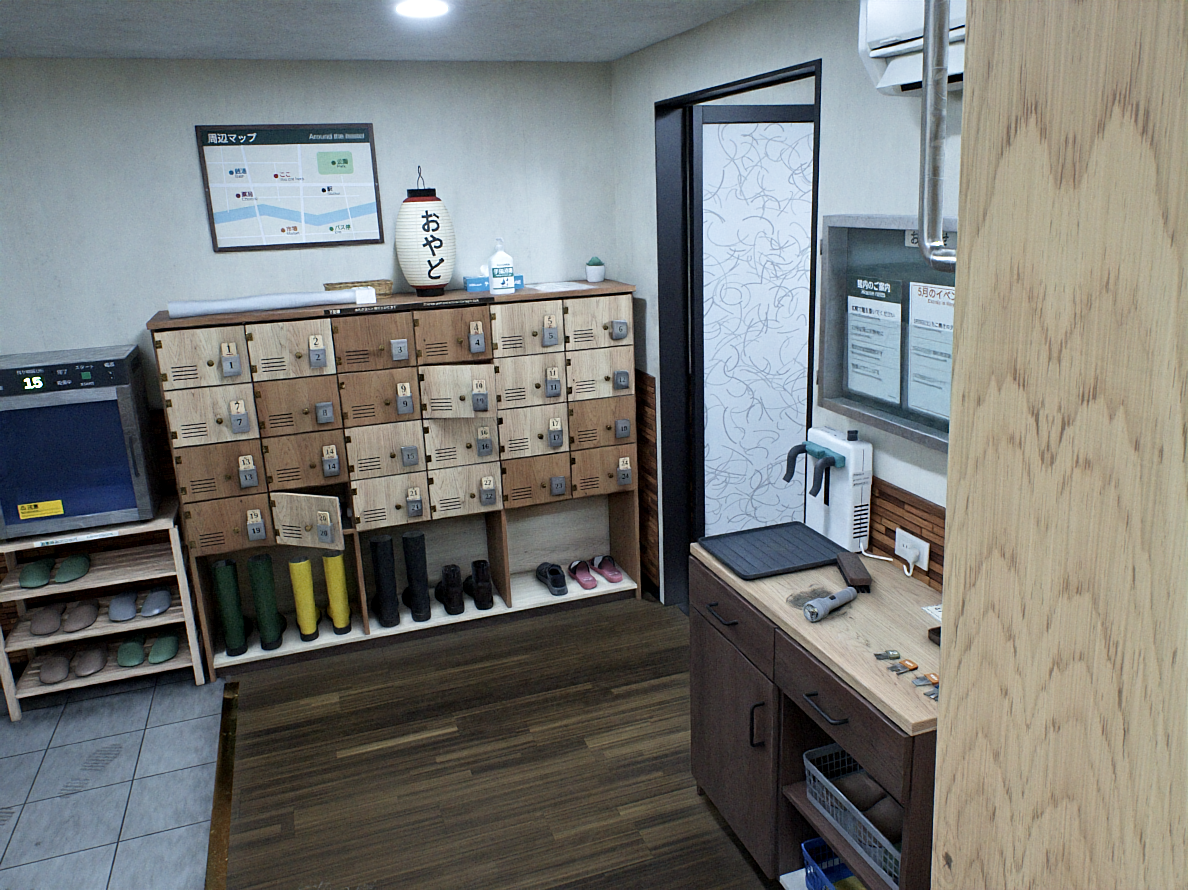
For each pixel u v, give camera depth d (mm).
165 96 3175
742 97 3474
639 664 3389
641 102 3429
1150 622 358
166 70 3157
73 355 3102
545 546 4078
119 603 3314
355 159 3426
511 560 4038
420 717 3101
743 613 2169
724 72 2795
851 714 1769
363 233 3500
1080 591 389
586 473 3669
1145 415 345
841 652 1848
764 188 3487
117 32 2649
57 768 2892
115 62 3101
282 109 3309
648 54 3314
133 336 3325
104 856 2489
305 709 3178
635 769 2777
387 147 3462
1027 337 394
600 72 3665
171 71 3162
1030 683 426
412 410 3346
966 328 429
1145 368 342
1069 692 404
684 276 3506
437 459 3443
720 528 3799
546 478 3615
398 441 3375
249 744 2986
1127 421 353
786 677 2003
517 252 3729
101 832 2586
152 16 2447
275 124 3299
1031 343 393
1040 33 363
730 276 3530
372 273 3556
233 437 3174
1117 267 346
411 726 3050
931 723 1615
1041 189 375
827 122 2320
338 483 3354
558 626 3711
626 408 3658
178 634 3522
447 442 3440
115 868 2442
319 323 3178
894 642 1879
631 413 3671
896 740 1636
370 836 2532
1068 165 360
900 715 1628
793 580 2191
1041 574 409
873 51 1806
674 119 3340
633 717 3051
